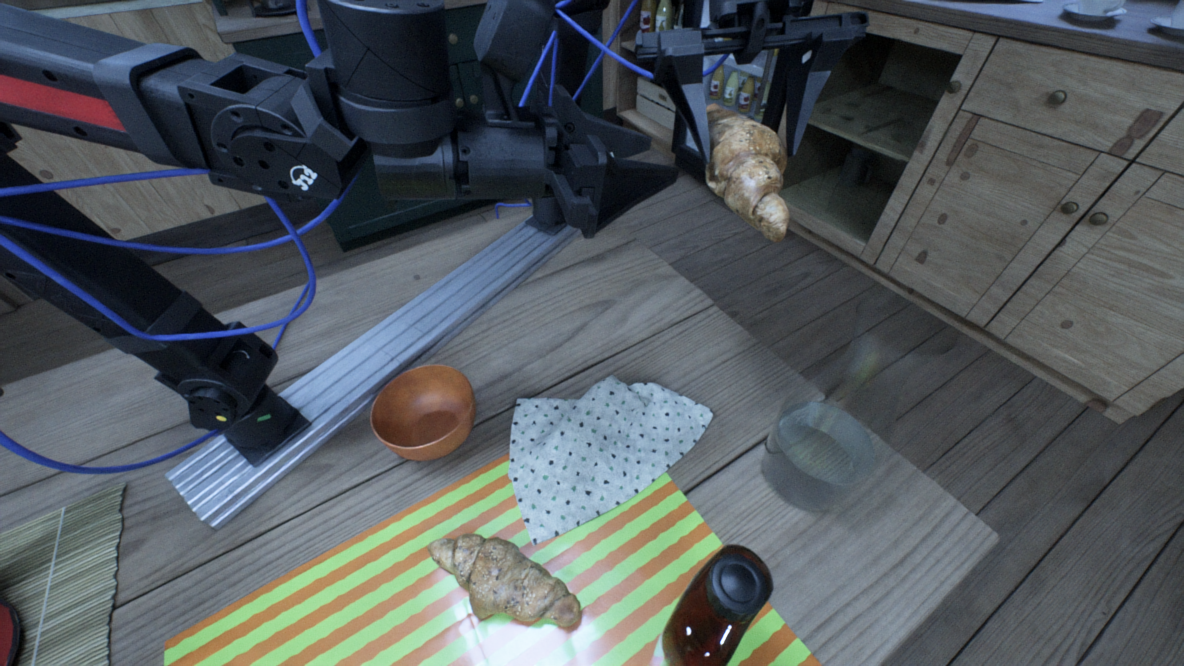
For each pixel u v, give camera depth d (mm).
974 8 1246
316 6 1599
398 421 556
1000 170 1332
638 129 2812
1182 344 1167
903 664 1004
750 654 408
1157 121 1052
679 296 737
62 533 496
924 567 454
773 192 337
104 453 570
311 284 383
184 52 269
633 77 2745
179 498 524
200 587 460
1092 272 1253
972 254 1479
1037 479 1282
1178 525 1190
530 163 296
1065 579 1110
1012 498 1247
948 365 1564
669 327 696
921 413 1437
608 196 320
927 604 432
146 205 1932
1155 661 1000
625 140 362
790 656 404
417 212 2098
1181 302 1139
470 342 679
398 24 223
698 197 2358
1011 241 1378
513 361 651
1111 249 1204
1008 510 1225
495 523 493
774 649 409
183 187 1960
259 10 1510
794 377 619
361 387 588
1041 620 1054
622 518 493
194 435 581
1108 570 1122
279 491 526
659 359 647
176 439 578
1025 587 1100
